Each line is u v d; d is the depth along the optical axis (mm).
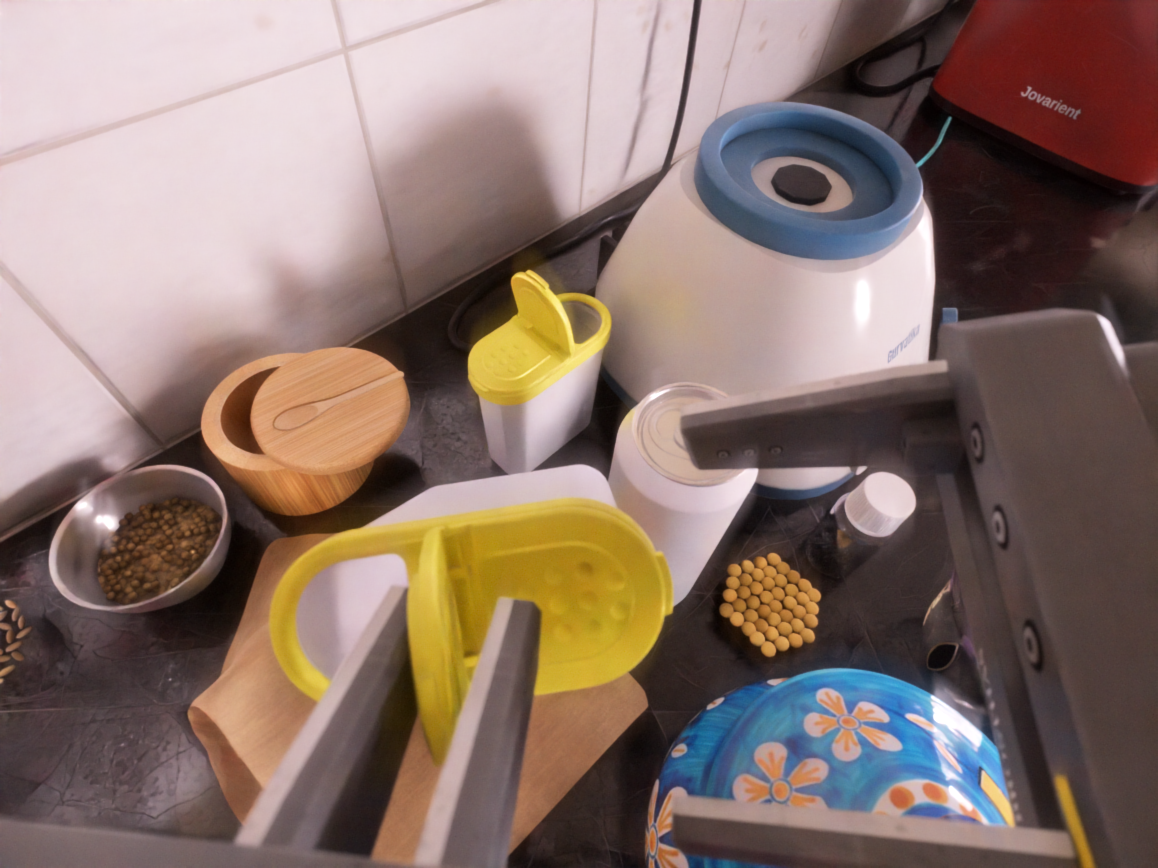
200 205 348
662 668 373
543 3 424
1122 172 659
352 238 434
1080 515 102
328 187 396
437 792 86
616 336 420
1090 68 628
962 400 132
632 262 390
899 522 350
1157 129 622
